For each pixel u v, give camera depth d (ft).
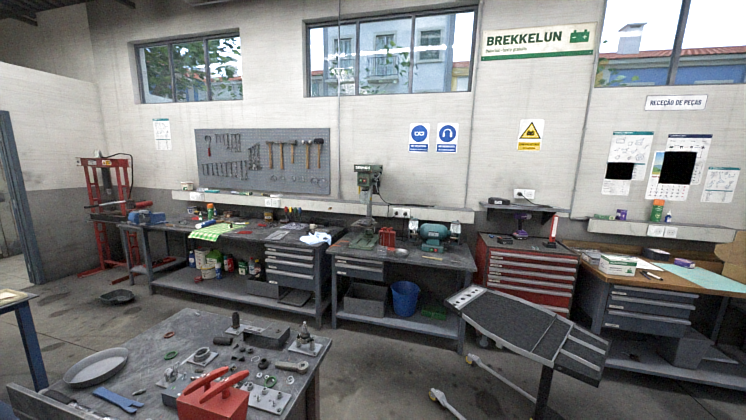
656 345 6.663
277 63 8.829
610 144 6.855
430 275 8.738
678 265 6.299
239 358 2.982
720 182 6.403
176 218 9.648
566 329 4.555
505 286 6.481
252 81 9.180
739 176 6.292
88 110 10.847
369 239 7.928
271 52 8.816
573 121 6.978
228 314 8.365
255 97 9.257
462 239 8.220
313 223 8.859
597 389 5.905
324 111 8.698
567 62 6.789
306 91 9.003
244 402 1.860
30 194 9.408
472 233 8.155
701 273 5.861
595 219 6.900
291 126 9.095
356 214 9.040
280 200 9.039
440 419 5.119
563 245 6.778
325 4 8.096
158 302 8.910
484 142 7.624
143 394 2.482
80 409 2.237
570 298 6.235
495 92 7.331
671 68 6.491
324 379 5.986
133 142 11.095
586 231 7.344
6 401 5.141
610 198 7.062
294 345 3.189
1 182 11.912
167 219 9.452
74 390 2.492
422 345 7.215
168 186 11.010
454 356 6.831
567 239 7.503
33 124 9.359
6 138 8.789
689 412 5.370
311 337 3.133
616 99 6.659
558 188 7.340
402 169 8.369
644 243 7.037
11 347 6.586
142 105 10.626
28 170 9.320
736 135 6.178
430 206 8.005
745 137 6.142
